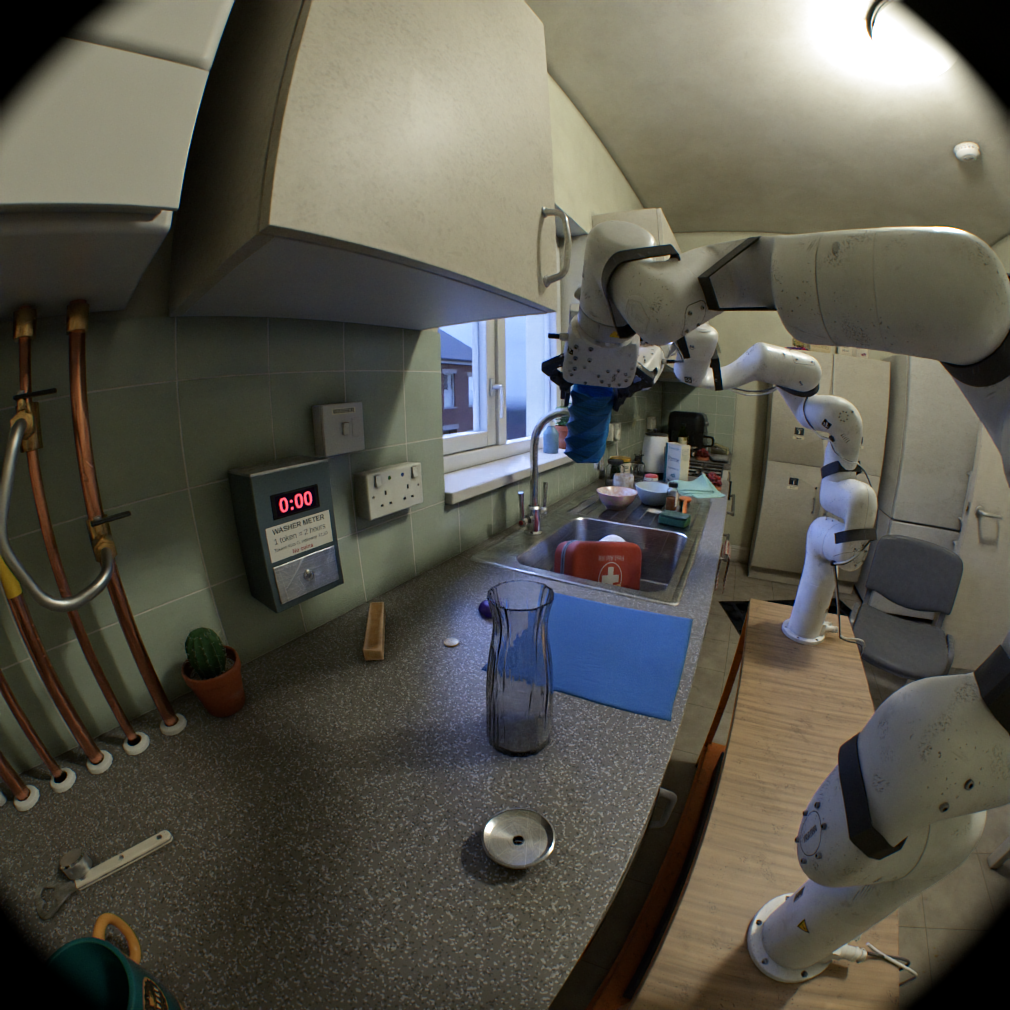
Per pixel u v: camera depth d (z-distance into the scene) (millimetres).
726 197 1925
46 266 154
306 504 546
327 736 438
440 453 925
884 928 171
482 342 1280
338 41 196
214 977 125
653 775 379
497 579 896
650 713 478
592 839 308
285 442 590
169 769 327
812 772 461
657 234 1408
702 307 318
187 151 165
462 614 750
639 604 768
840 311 178
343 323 640
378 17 211
